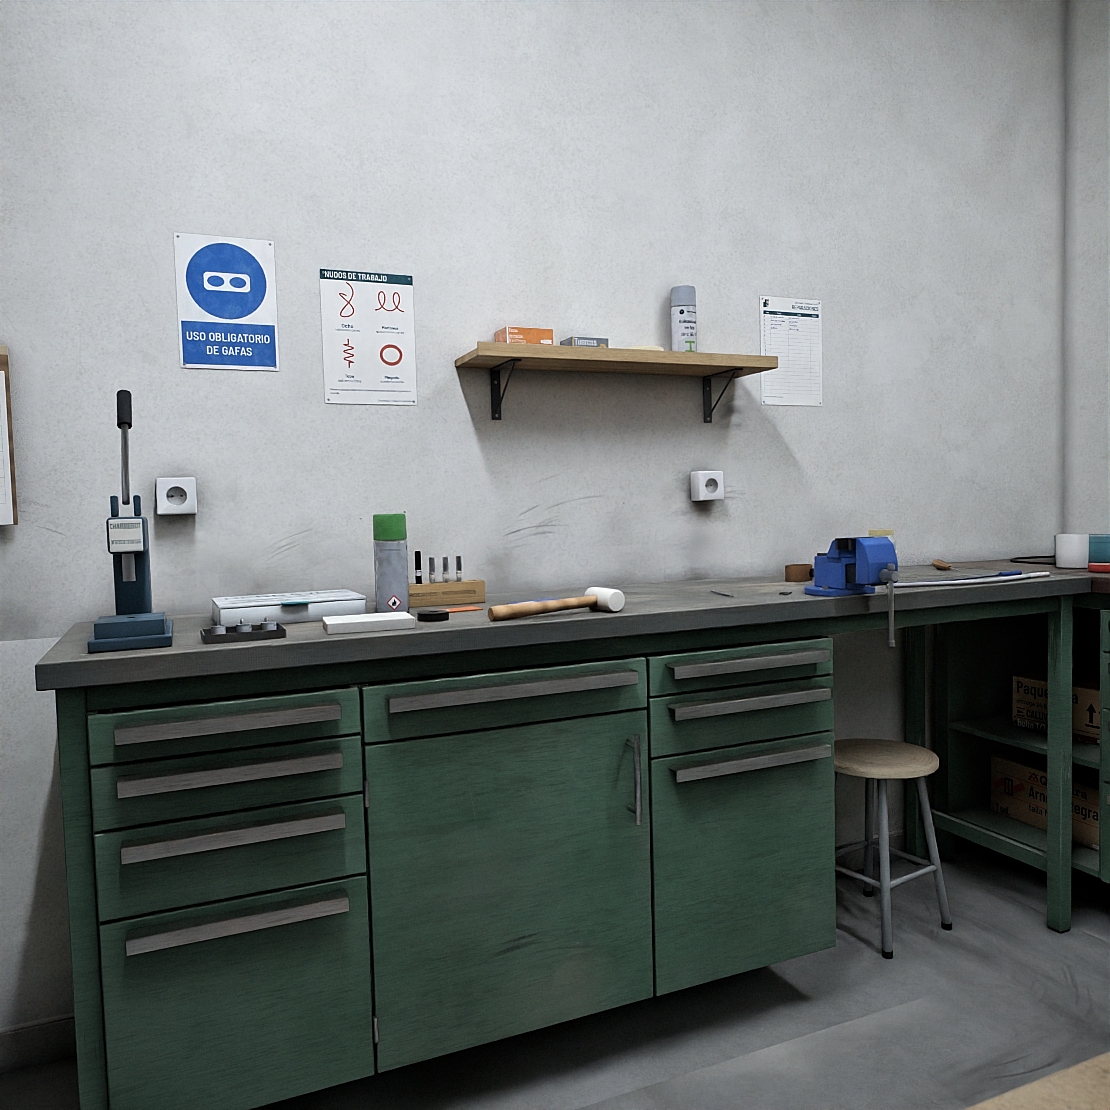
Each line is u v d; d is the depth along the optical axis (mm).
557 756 1627
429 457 2079
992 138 2740
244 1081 1430
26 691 1773
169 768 1367
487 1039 1595
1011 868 2615
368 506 2027
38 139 1743
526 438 2173
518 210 2141
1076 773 2457
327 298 1971
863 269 2563
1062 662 2180
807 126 2465
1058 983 1997
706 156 2341
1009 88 2760
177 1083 1390
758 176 2408
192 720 1348
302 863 1452
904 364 2637
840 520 2566
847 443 2565
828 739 1874
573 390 2217
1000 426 2803
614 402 2263
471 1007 1580
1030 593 2078
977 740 2685
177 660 1354
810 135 2470
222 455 1900
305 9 1930
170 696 1391
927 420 2682
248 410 1917
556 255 2185
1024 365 2834
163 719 1359
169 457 1859
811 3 2454
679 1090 1669
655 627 1683
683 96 2307
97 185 1787
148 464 1844
